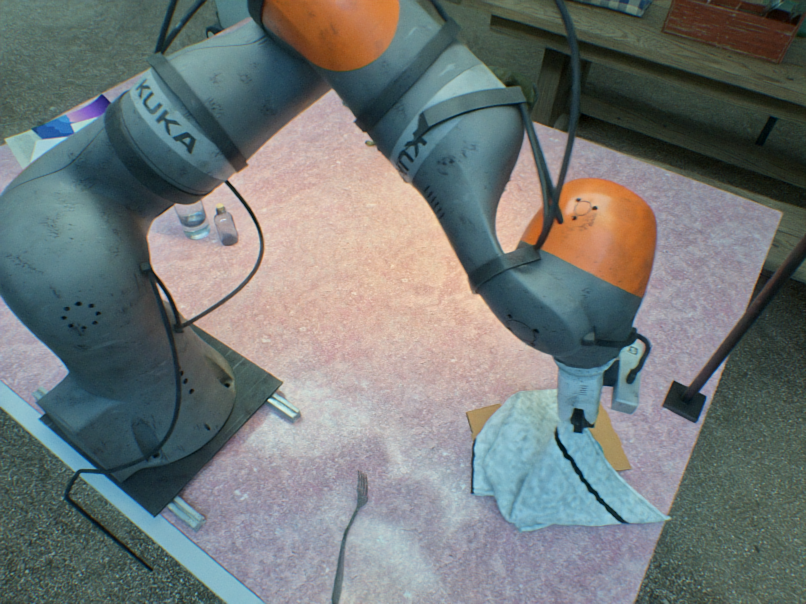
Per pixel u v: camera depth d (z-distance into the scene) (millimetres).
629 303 526
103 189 664
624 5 1870
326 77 548
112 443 836
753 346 1965
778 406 1817
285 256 1228
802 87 1618
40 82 2981
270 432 965
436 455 943
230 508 883
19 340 1078
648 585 1475
